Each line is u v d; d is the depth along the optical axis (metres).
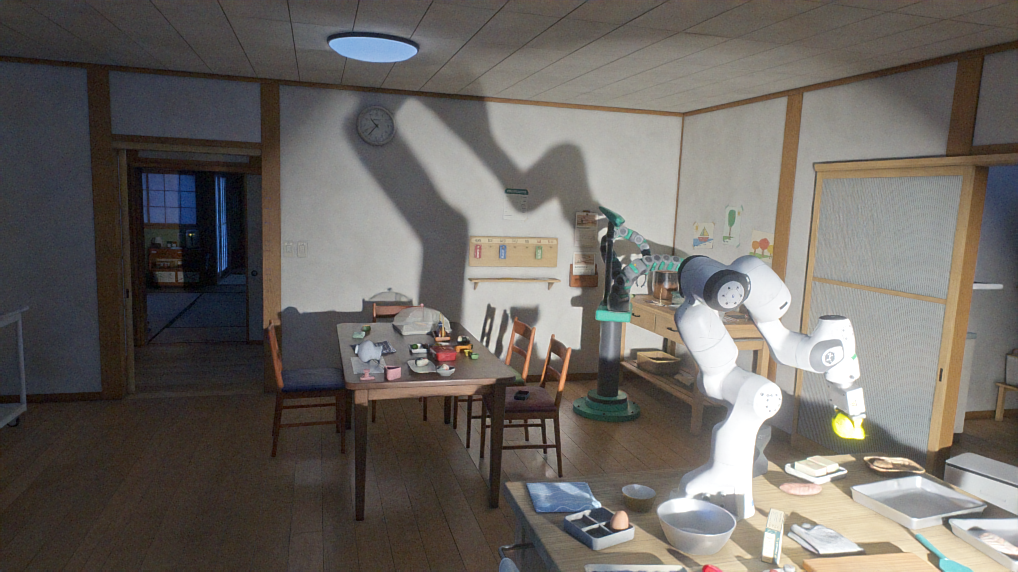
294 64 4.541
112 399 5.185
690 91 4.997
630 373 6.403
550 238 5.977
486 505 3.646
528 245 5.930
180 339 7.316
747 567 1.526
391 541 3.231
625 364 6.010
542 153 5.863
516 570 1.638
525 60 4.109
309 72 4.823
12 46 4.342
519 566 1.886
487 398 4.033
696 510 1.697
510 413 3.896
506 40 3.611
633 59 3.964
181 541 3.163
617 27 3.257
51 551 3.041
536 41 3.607
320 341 5.567
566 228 6.023
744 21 3.073
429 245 5.704
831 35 3.264
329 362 5.612
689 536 1.539
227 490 3.710
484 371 3.555
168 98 5.009
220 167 6.853
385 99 5.436
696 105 5.680
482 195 5.769
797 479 2.035
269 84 5.173
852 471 2.115
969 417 5.534
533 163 5.853
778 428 4.911
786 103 4.833
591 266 6.127
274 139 5.238
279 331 5.454
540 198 5.916
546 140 5.856
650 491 1.823
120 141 4.963
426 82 5.072
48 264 4.949
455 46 3.802
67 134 4.866
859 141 4.186
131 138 4.972
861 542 1.664
